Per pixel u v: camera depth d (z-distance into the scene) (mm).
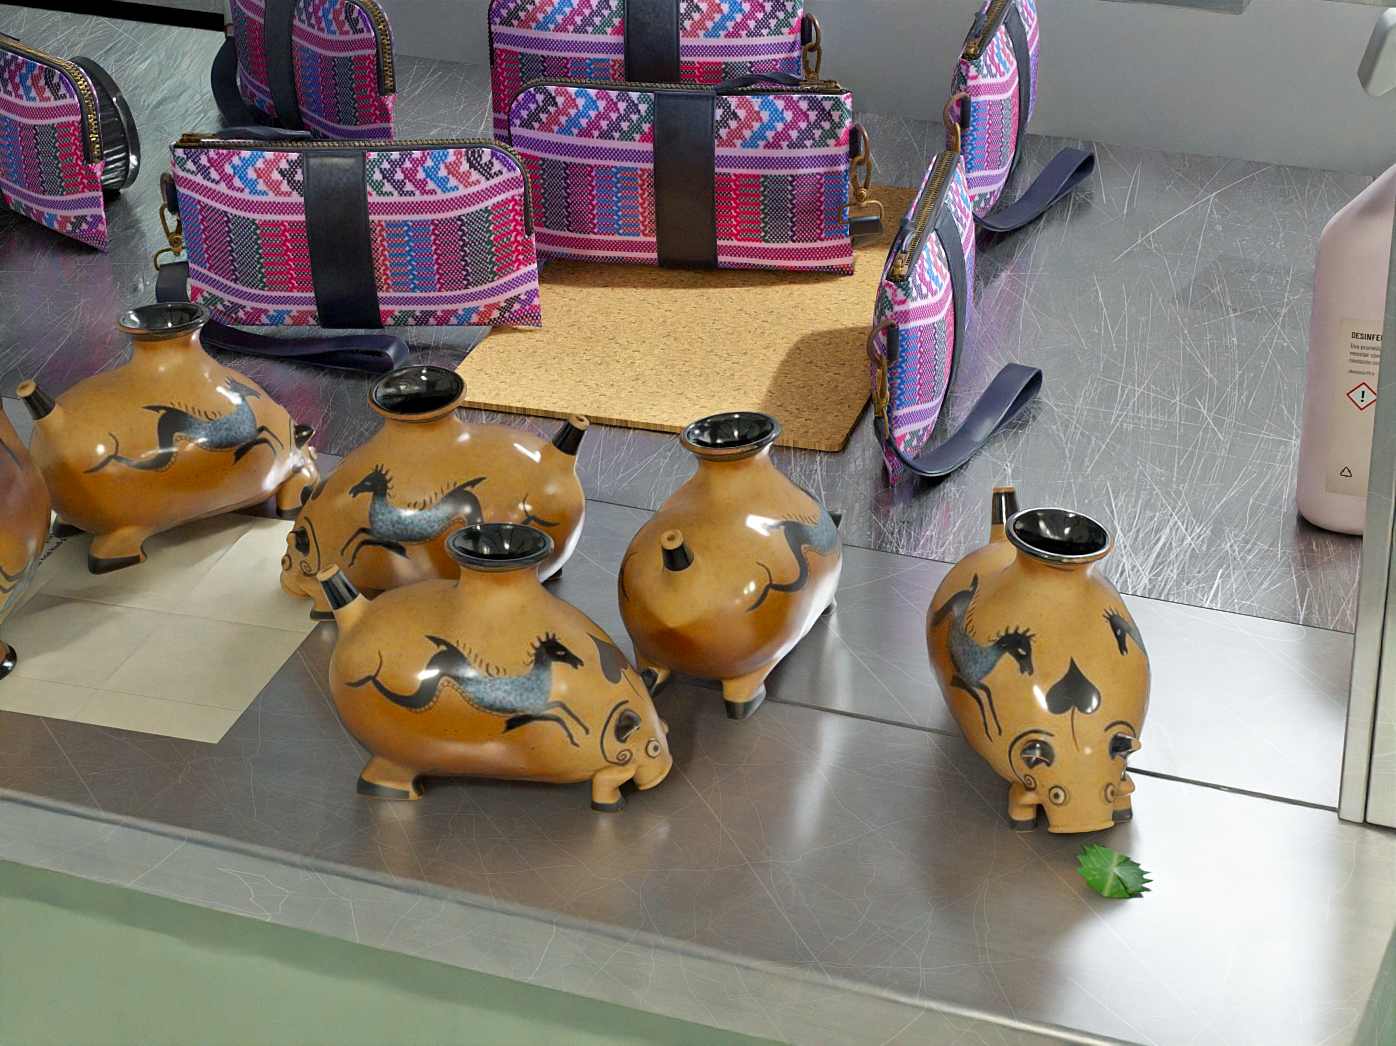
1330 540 1580
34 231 1972
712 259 1867
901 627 1509
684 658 1414
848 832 1352
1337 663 1472
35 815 1390
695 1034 1567
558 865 1333
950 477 1649
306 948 1645
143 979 1703
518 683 1332
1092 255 1910
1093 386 1745
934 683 1462
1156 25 2119
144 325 1579
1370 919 1288
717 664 1415
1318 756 1400
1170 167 2036
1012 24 1943
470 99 2173
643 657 1450
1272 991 1246
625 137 1838
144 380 1558
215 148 1770
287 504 1615
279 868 1347
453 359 1791
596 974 1304
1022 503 1621
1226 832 1347
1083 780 1326
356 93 2014
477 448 1489
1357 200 1525
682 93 1828
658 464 1668
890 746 1413
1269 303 1841
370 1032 1655
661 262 1875
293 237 1778
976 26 1897
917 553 1575
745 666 1421
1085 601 1345
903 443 1635
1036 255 1911
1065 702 1327
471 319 1801
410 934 1335
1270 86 2106
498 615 1338
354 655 1352
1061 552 1366
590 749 1348
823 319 1821
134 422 1541
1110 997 1244
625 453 1681
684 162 1835
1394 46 1473
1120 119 2160
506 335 1808
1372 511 1282
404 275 1784
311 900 1348
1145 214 1966
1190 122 2141
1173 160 2047
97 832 1380
